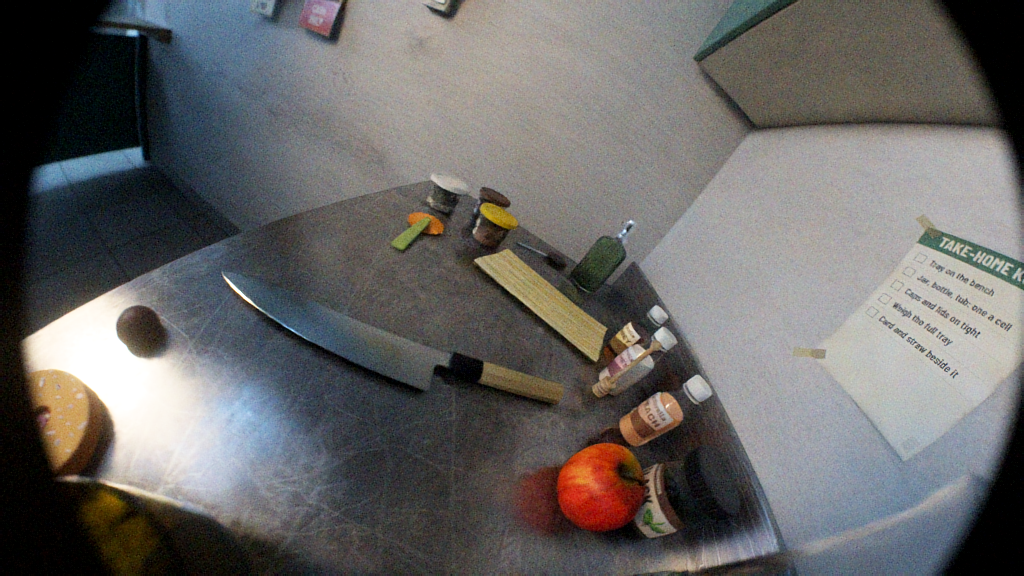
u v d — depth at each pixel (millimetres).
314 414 125
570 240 691
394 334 211
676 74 437
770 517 129
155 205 606
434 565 97
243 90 513
